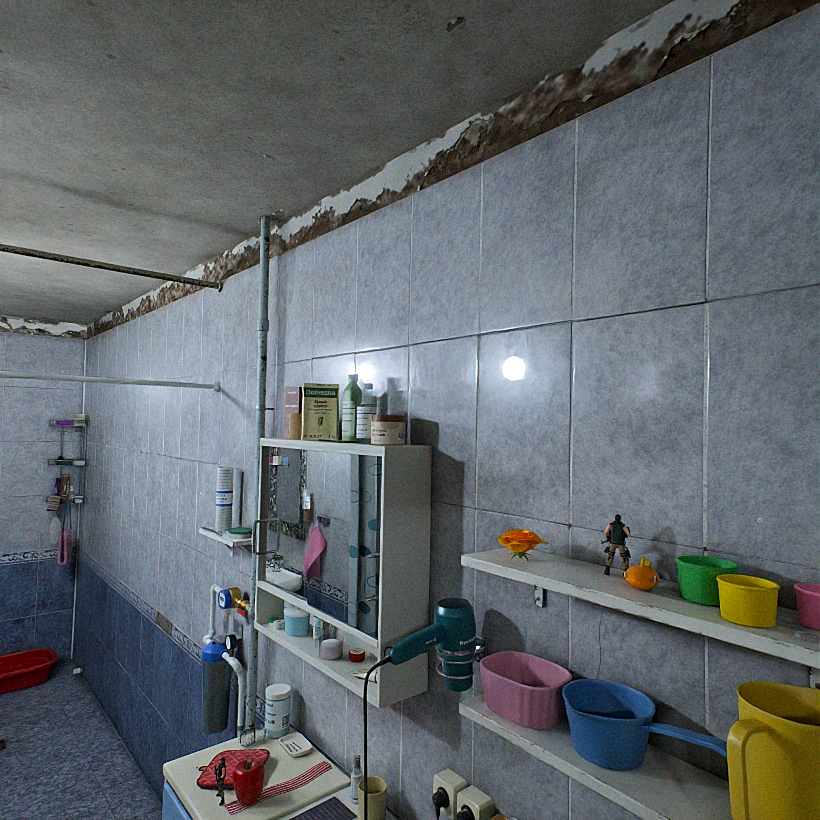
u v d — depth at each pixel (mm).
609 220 1101
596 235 1121
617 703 1033
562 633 1149
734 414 921
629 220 1070
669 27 1034
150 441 3270
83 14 1094
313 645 1687
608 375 1090
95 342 4390
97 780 3070
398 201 1601
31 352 4410
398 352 1579
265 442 1844
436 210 1479
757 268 904
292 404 1857
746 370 910
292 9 1061
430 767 1427
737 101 937
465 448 1370
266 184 1822
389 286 1619
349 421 1596
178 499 2885
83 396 4619
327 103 1357
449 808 1311
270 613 1880
